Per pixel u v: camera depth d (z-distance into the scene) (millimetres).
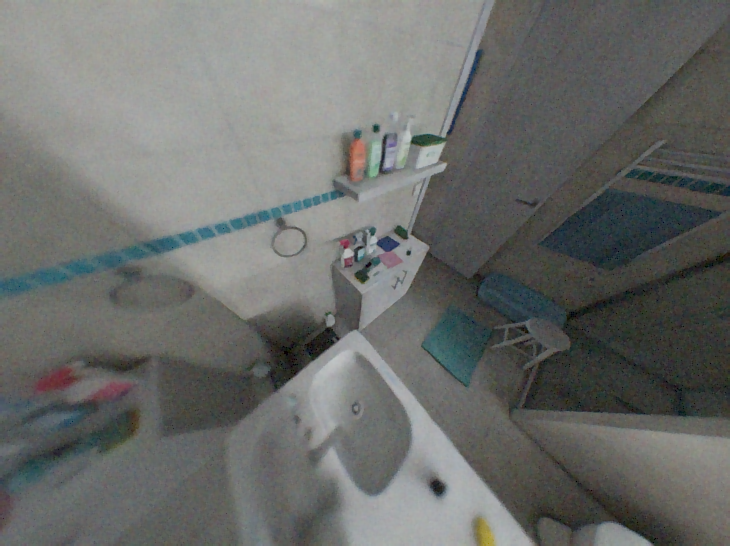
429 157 880
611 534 724
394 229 1414
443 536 461
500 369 1490
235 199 579
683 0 797
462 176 1738
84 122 355
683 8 803
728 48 845
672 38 839
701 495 694
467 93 1527
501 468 1117
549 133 1197
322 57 510
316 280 1167
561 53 1049
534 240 1638
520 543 462
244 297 858
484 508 493
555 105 1135
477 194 1670
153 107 388
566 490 1079
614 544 710
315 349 1510
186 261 602
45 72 311
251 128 501
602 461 915
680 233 1083
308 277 1089
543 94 1151
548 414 1067
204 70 400
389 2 539
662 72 880
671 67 863
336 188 775
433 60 745
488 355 1562
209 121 446
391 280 1223
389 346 1573
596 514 1030
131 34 334
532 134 1254
